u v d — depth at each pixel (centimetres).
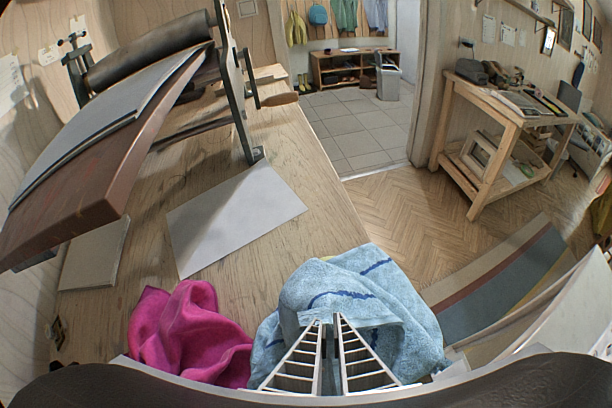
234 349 19.8
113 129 12.6
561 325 14.8
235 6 67.0
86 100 31.8
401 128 202.1
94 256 30.2
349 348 9.5
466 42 92.4
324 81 265.1
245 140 37.9
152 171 46.6
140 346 20.9
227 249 31.0
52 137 30.0
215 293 26.7
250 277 28.2
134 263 30.4
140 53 31.7
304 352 8.7
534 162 130.9
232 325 22.9
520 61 107.0
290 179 39.1
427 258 118.1
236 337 22.7
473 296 98.5
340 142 192.9
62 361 16.5
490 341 80.8
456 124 143.5
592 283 15.9
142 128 11.7
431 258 117.6
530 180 120.6
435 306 99.6
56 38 20.9
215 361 20.8
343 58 275.2
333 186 37.1
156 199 39.8
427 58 109.1
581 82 125.7
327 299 14.5
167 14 58.7
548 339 14.6
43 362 13.4
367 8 222.0
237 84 39.8
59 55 25.1
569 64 105.7
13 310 11.1
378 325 15.7
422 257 118.8
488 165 115.8
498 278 101.4
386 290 23.1
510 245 112.7
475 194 121.1
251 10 69.7
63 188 9.1
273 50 86.7
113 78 32.8
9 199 15.6
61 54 26.0
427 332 19.9
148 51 32.2
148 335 22.4
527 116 69.9
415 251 121.8
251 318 24.7
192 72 24.1
